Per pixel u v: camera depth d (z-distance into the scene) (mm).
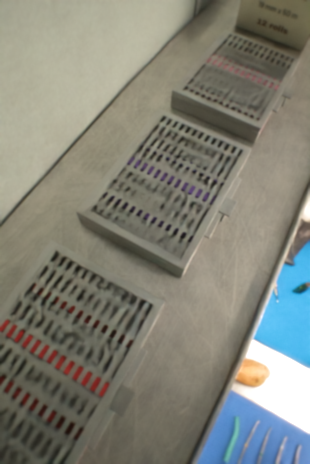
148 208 336
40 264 304
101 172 389
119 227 325
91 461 255
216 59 456
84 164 394
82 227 354
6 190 344
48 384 279
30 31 268
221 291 326
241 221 364
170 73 477
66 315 310
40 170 382
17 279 325
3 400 249
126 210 334
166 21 484
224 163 399
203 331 307
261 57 498
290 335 998
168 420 271
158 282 328
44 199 369
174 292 324
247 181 390
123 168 390
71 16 302
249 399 911
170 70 481
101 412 249
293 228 349
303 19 479
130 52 437
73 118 393
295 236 1157
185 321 311
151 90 459
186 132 412
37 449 235
